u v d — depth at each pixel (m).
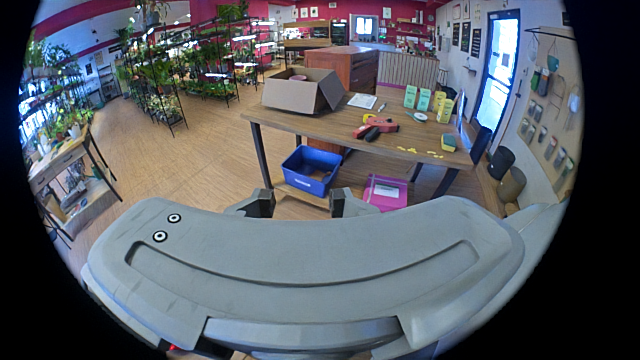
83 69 3.101
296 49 5.246
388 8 5.265
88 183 0.788
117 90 5.133
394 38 5.670
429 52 3.320
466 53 2.407
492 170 0.971
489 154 1.318
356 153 1.931
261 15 5.500
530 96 0.632
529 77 0.643
